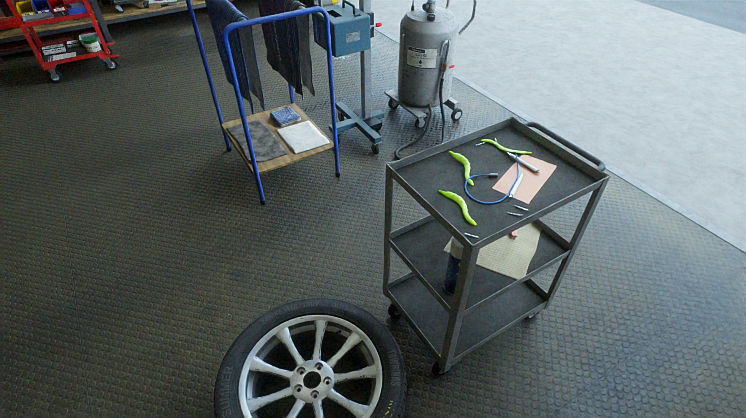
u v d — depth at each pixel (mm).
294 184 2646
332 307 1704
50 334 1899
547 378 1741
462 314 1386
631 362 1789
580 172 1426
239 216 2441
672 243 2273
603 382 1727
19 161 2833
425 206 1295
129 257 2222
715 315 1951
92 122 3182
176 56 4022
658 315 1953
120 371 1772
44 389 1719
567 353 1820
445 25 2679
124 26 4582
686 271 2136
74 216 2448
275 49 2442
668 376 1744
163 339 1878
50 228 2379
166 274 2140
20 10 3512
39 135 3058
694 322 1926
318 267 2167
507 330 1901
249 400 1457
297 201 2531
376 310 1980
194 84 3612
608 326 1913
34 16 3424
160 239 2314
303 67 2342
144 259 2212
